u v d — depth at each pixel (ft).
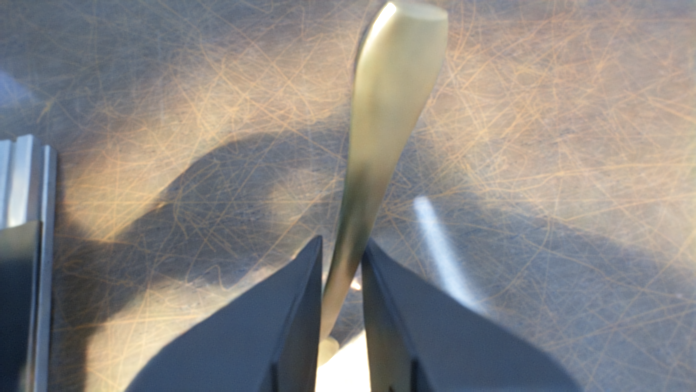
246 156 1.052
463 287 0.895
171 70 1.187
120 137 1.082
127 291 0.897
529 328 0.855
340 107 1.121
